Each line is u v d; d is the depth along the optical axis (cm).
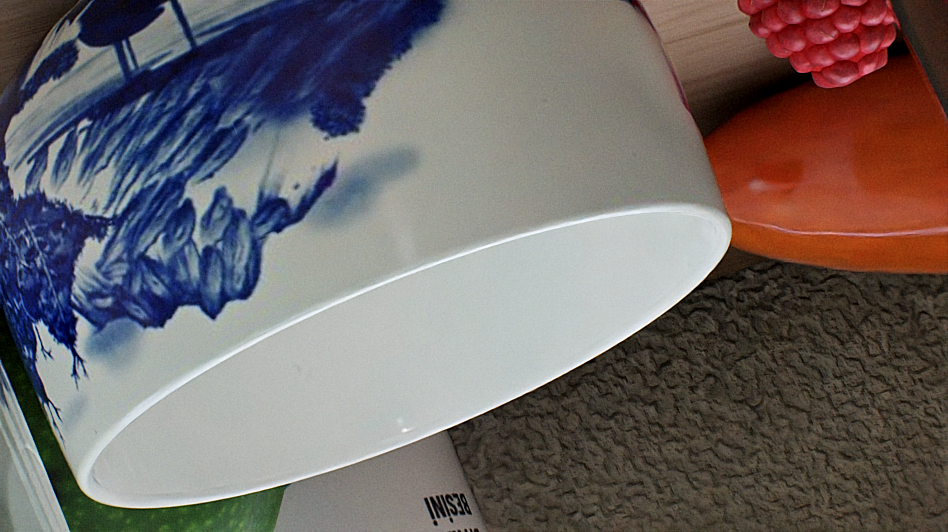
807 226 38.7
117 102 24.5
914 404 52.4
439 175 23.8
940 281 53.6
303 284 23.6
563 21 25.1
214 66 24.1
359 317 31.2
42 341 25.5
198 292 23.9
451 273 31.2
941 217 39.3
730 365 51.8
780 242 39.0
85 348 24.9
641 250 29.5
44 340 25.5
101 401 24.8
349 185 23.7
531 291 30.7
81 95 24.8
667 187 25.2
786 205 38.5
